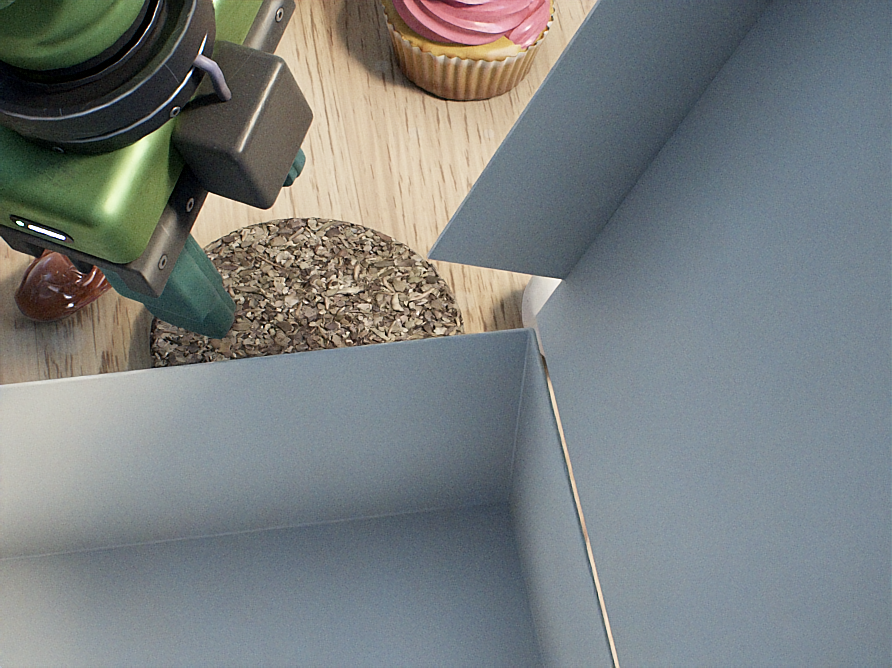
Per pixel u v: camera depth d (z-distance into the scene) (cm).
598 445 68.0
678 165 65.9
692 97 65.3
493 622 77.1
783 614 58.6
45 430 72.2
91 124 58.5
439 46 88.8
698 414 63.4
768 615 59.2
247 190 63.0
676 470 64.0
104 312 84.4
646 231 67.1
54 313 82.8
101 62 58.6
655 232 66.6
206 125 61.5
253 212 87.4
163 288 64.4
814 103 60.2
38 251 65.3
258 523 78.5
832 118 59.4
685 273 64.9
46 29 56.2
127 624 76.4
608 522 66.9
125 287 69.8
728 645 60.6
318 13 93.7
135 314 84.4
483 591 77.8
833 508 57.3
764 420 60.5
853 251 57.9
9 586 77.0
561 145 66.0
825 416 58.1
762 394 60.7
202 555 78.1
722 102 64.2
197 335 82.2
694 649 62.0
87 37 57.0
